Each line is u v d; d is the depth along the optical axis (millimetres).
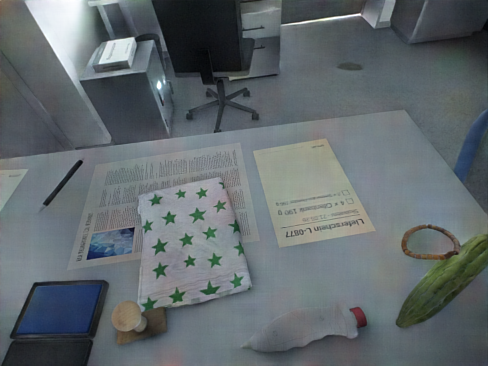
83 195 518
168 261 406
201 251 411
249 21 1961
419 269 371
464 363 303
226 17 1308
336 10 2889
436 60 2253
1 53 1397
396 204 437
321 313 326
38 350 353
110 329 363
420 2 2212
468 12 2242
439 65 2204
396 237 403
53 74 1514
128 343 350
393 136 532
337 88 2149
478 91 1954
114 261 425
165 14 1334
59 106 1670
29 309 377
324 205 449
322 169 497
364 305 350
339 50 2514
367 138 536
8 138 1829
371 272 375
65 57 1510
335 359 318
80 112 1712
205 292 376
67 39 1549
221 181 487
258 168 515
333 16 2933
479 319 328
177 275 391
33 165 586
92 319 363
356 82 2174
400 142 520
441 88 2018
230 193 485
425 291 327
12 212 509
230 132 588
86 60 1732
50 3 1433
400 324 323
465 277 326
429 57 2291
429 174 467
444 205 427
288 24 2974
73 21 1634
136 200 496
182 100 2264
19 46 1390
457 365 303
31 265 435
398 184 461
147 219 456
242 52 1477
